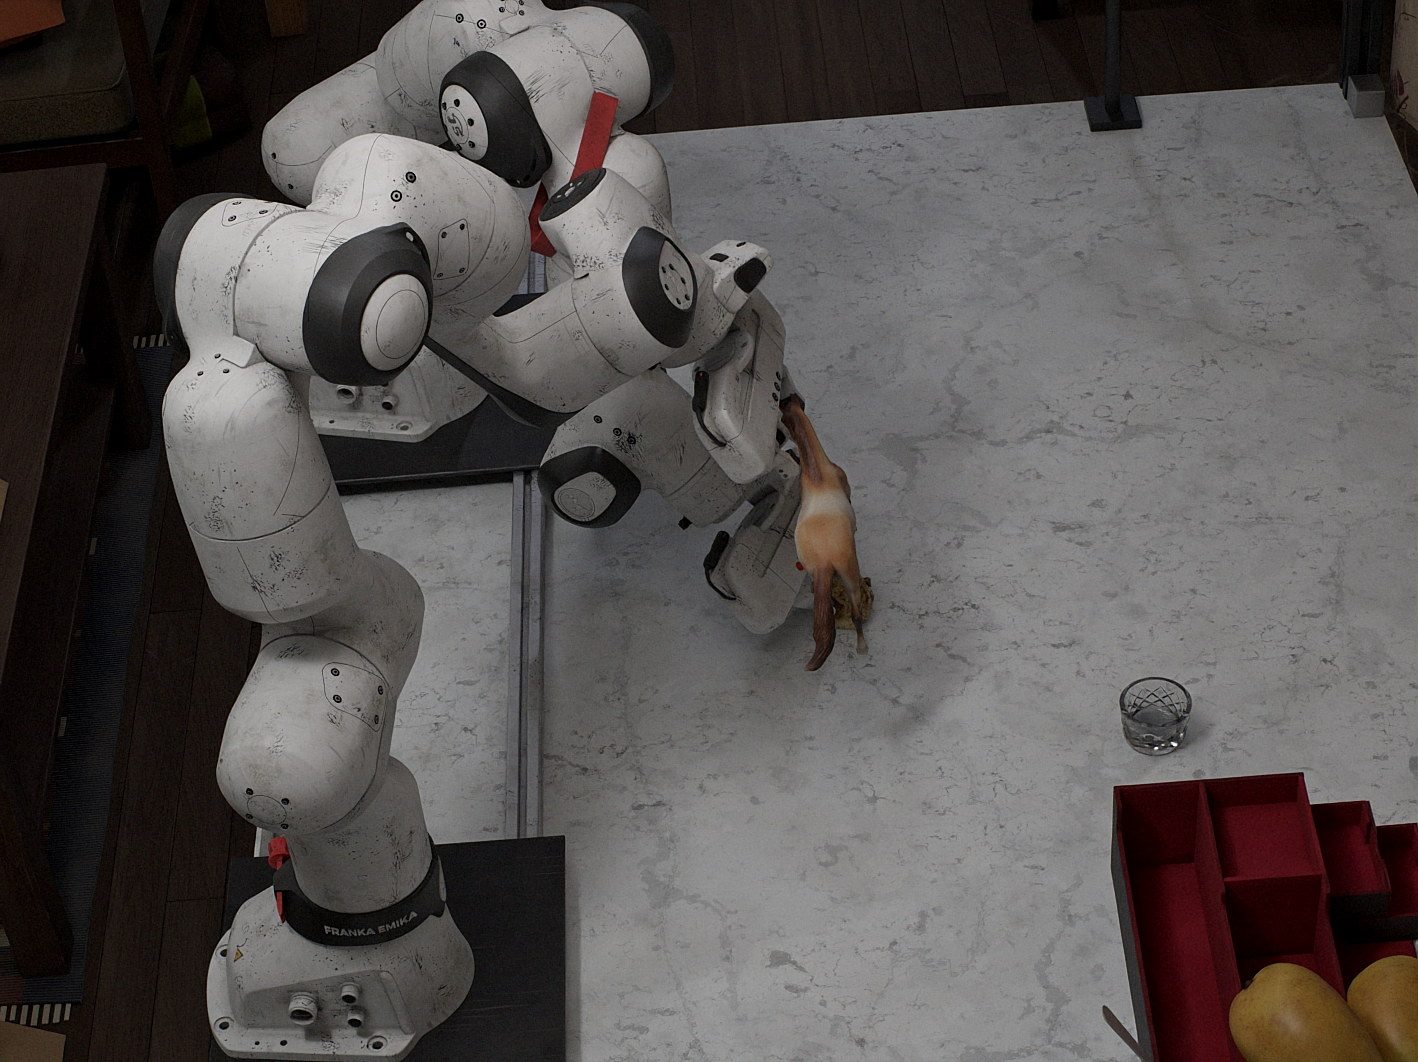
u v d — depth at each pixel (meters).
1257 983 2.132
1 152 4.234
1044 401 2.933
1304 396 2.907
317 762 2.050
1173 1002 2.322
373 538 2.852
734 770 2.570
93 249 3.778
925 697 2.621
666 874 2.481
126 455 4.130
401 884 2.234
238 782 2.056
